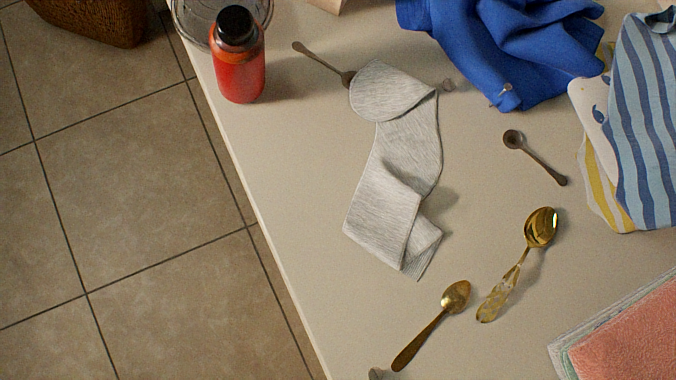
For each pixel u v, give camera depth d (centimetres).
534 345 63.4
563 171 68.6
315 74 68.3
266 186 64.7
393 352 61.8
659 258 67.3
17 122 155.6
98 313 146.3
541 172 68.3
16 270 146.5
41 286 146.3
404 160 66.7
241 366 146.9
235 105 66.5
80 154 155.3
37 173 153.0
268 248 154.5
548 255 66.0
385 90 68.0
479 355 62.6
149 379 143.9
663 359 55.8
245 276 152.3
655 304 57.5
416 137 67.5
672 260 67.4
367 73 68.3
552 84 70.6
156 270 150.3
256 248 154.5
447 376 61.8
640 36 65.3
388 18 71.0
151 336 146.4
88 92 159.6
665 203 59.4
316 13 70.2
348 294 62.8
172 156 157.7
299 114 67.0
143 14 154.6
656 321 56.8
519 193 67.4
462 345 62.7
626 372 54.8
